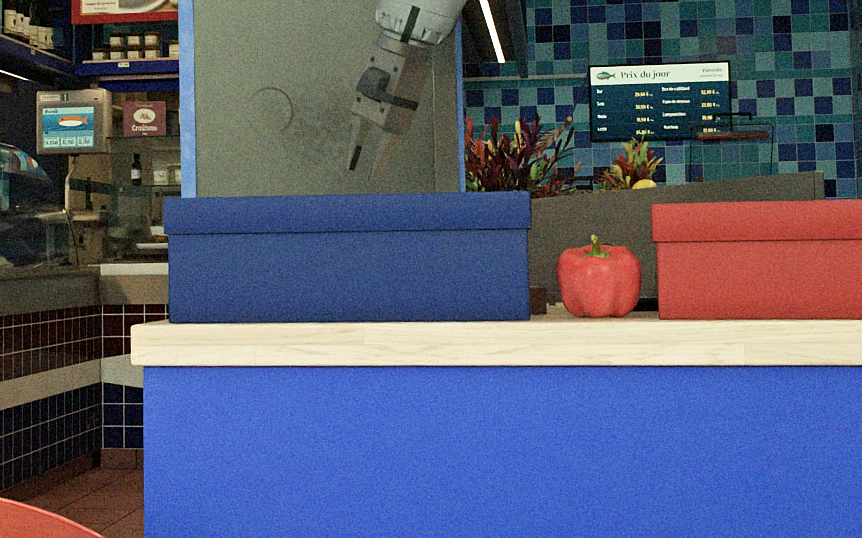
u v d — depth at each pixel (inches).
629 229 113.46
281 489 56.02
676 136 343.88
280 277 57.48
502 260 56.28
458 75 78.56
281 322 57.39
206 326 56.67
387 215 56.91
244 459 56.37
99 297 264.51
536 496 54.30
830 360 52.45
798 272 54.18
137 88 298.33
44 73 295.43
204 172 80.89
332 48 79.91
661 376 53.83
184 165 81.05
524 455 54.49
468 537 54.63
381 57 70.33
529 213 56.17
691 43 348.01
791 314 54.13
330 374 56.03
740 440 53.16
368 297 56.91
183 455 56.81
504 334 54.58
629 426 53.90
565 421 54.32
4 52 255.50
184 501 56.66
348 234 57.22
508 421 54.69
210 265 57.92
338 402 55.89
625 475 53.79
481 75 356.37
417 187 78.75
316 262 57.32
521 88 354.38
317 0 80.18
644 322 53.80
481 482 54.70
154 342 56.96
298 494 55.89
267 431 56.29
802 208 54.17
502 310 56.13
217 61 81.04
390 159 79.08
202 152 80.96
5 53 256.76
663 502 53.47
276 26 80.53
